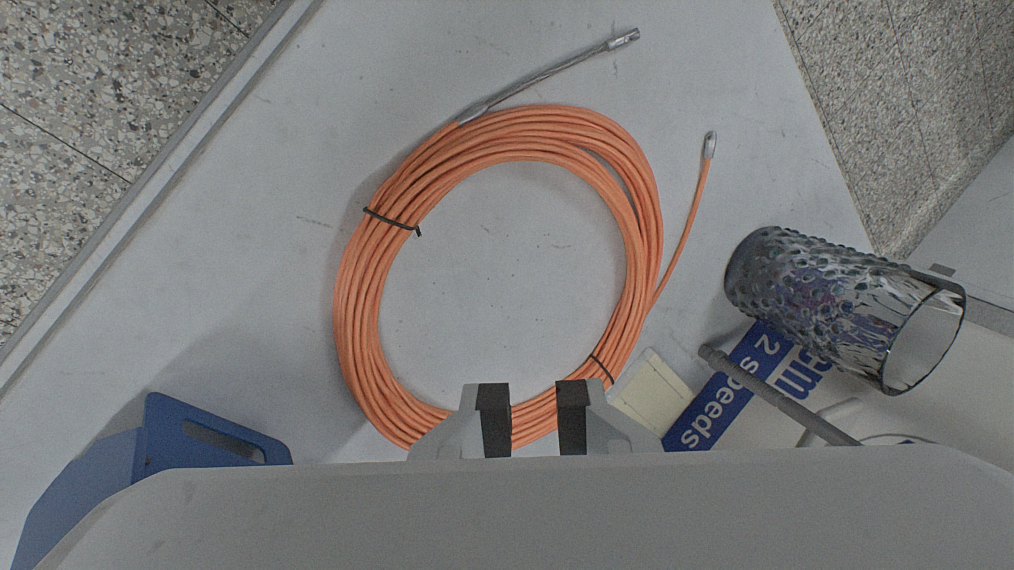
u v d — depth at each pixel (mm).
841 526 105
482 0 283
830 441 382
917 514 106
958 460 117
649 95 352
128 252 257
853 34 1495
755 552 101
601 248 385
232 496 126
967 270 1837
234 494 126
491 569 103
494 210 335
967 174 2051
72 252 900
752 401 468
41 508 270
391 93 281
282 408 325
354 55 266
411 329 342
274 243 285
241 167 264
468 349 368
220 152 258
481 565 104
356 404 346
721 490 115
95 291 258
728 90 379
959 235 1906
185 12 841
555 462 128
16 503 280
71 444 280
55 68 800
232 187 266
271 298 296
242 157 263
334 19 257
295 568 107
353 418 350
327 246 298
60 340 259
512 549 106
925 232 2083
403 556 107
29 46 779
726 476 118
